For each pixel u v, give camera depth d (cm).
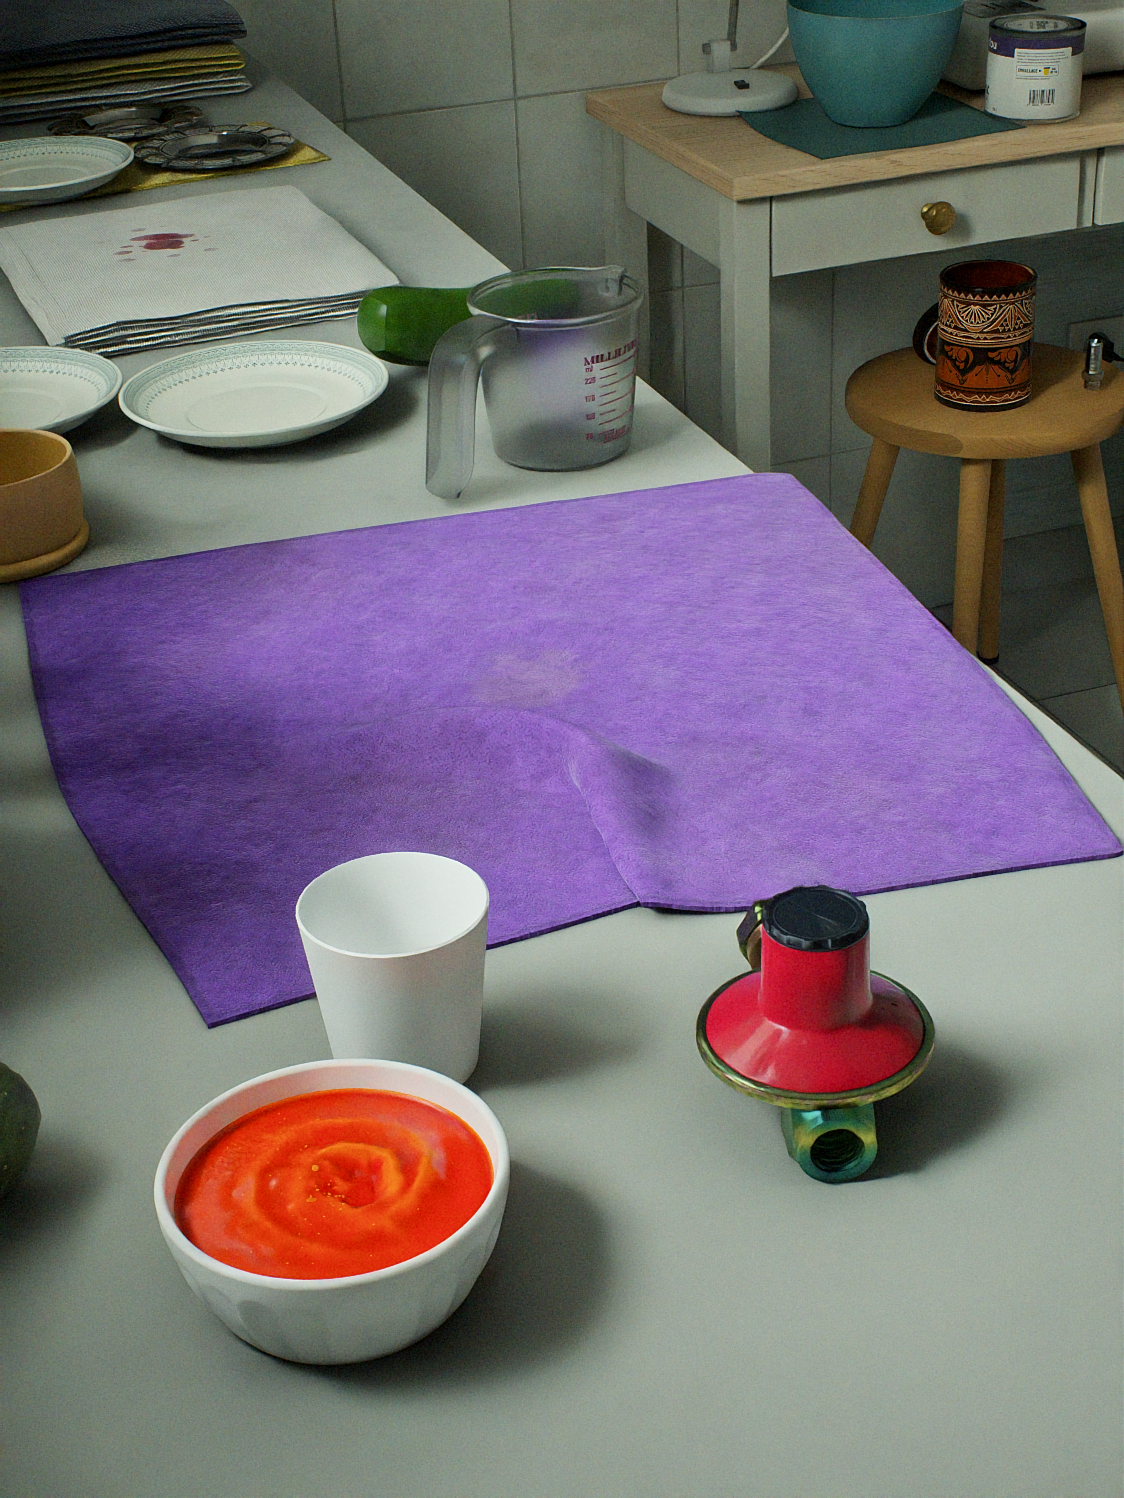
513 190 262.2
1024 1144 70.0
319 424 121.7
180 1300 65.6
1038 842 84.8
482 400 129.4
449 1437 60.5
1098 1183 68.2
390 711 96.3
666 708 95.3
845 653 99.1
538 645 101.1
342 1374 62.7
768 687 96.7
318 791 90.7
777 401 286.4
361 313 130.2
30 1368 63.5
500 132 258.6
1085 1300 63.9
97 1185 70.3
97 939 82.4
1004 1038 74.7
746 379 237.0
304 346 132.9
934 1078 73.0
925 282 286.0
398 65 251.2
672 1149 70.5
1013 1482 58.3
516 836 86.9
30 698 99.4
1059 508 309.3
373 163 176.6
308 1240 62.5
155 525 115.7
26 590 108.8
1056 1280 64.7
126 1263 67.1
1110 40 250.2
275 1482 59.4
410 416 127.7
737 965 79.1
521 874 84.5
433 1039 71.6
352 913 74.7
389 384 132.5
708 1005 72.1
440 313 130.3
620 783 87.5
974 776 89.3
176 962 80.4
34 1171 71.0
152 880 85.4
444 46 252.0
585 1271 65.9
